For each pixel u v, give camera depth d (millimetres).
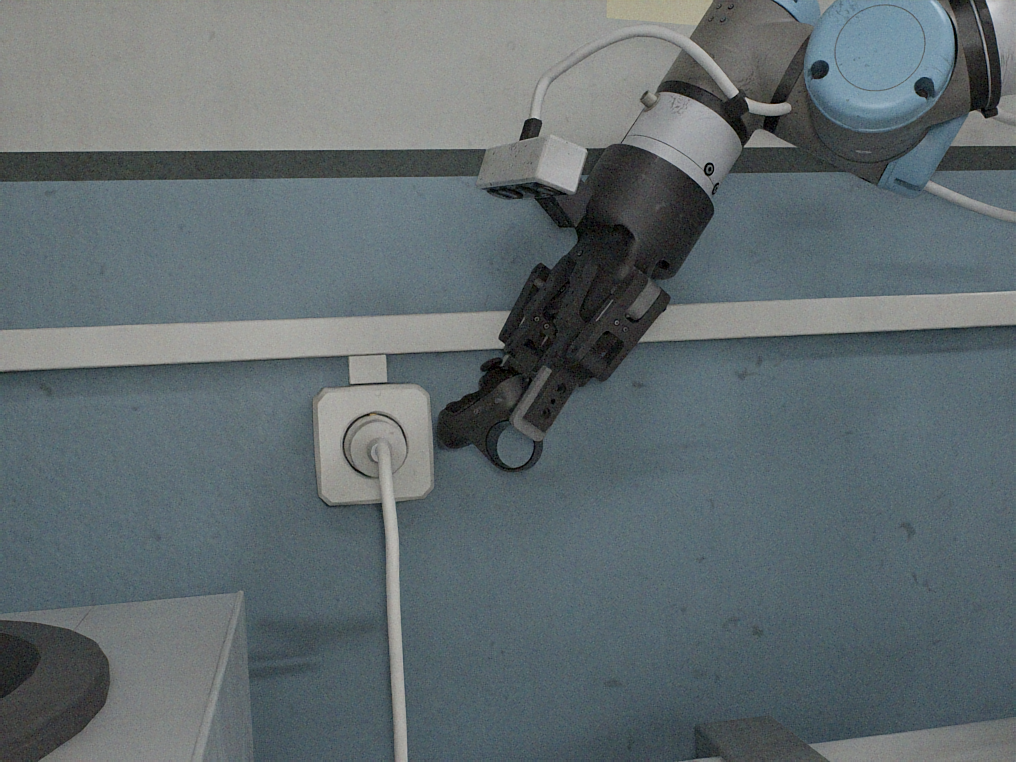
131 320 618
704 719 700
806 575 712
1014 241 738
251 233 630
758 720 625
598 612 683
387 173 646
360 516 649
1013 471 743
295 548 641
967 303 714
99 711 361
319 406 598
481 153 658
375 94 643
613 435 681
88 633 468
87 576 617
